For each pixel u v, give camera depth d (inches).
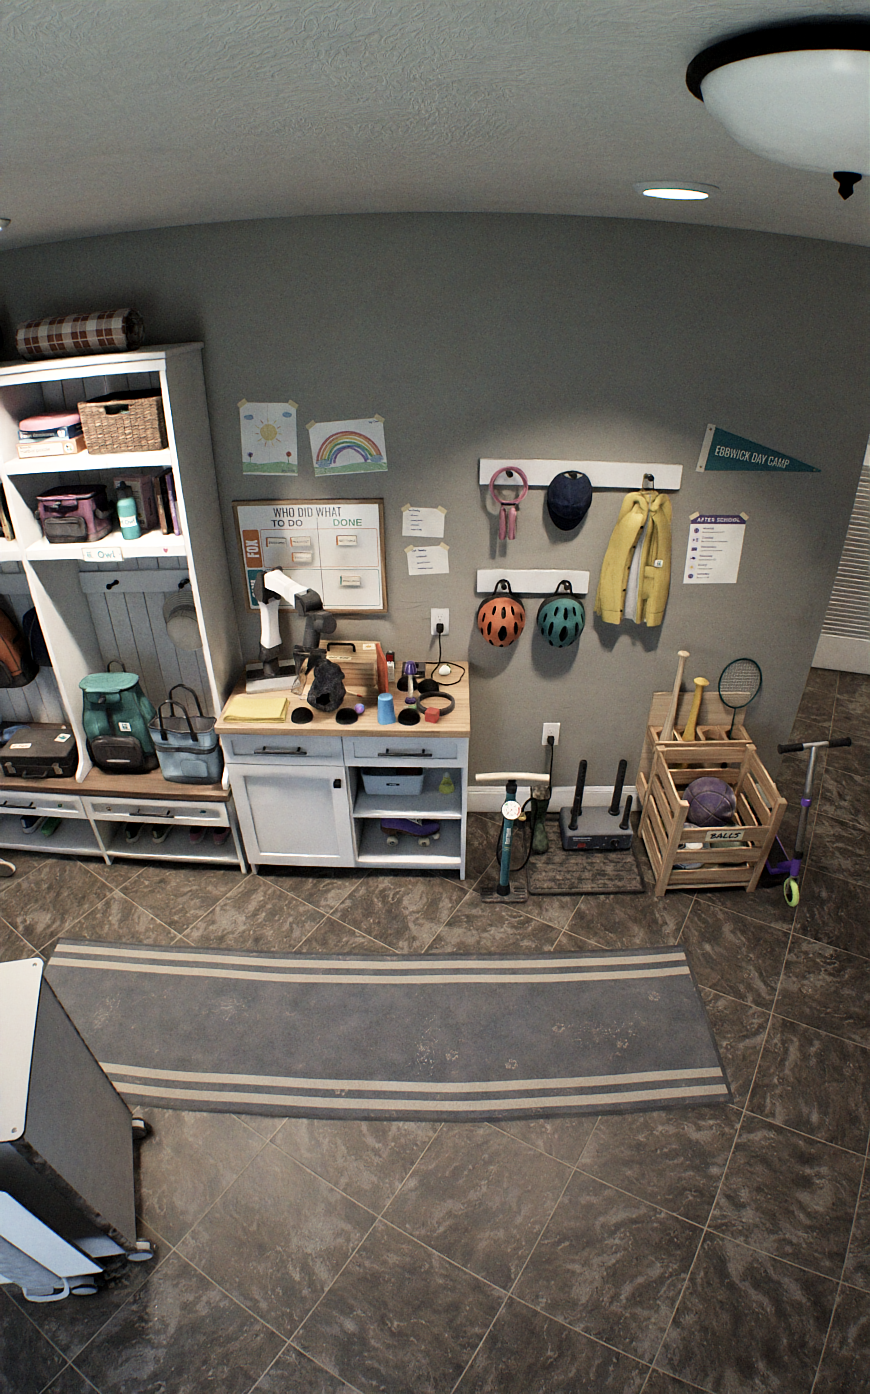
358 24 19.62
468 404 89.87
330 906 105.53
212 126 32.35
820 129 18.70
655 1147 71.75
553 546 99.93
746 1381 48.36
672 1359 51.23
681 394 88.31
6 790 102.81
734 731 113.62
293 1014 88.33
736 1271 58.31
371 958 96.89
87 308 82.89
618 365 86.71
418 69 24.81
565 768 120.59
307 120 32.76
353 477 95.18
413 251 80.03
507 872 104.89
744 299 81.54
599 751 118.62
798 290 80.46
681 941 98.70
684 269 80.08
